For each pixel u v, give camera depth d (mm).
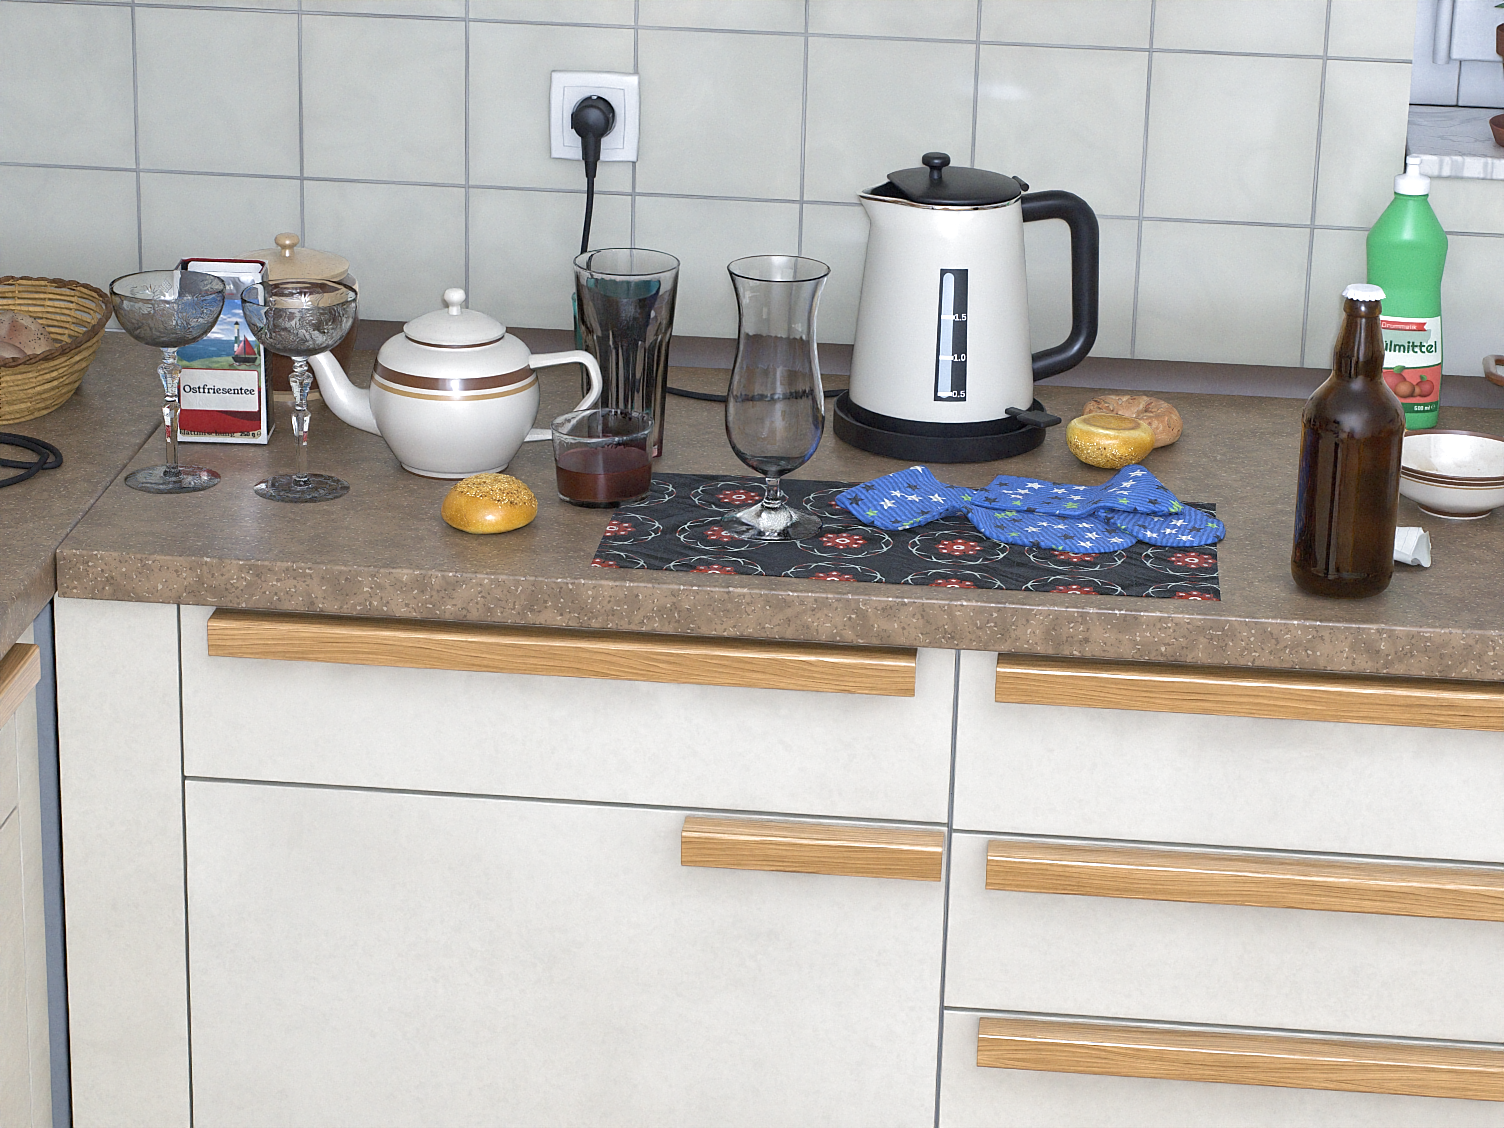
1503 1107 2955
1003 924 2946
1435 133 3388
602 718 2923
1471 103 3496
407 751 2948
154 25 3387
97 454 3128
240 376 3141
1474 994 2926
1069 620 2839
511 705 2927
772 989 2984
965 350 3146
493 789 2952
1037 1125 2999
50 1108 3061
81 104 3417
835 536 2974
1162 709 2844
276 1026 3037
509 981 3004
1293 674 2845
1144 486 3033
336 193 3421
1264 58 3299
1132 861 2892
